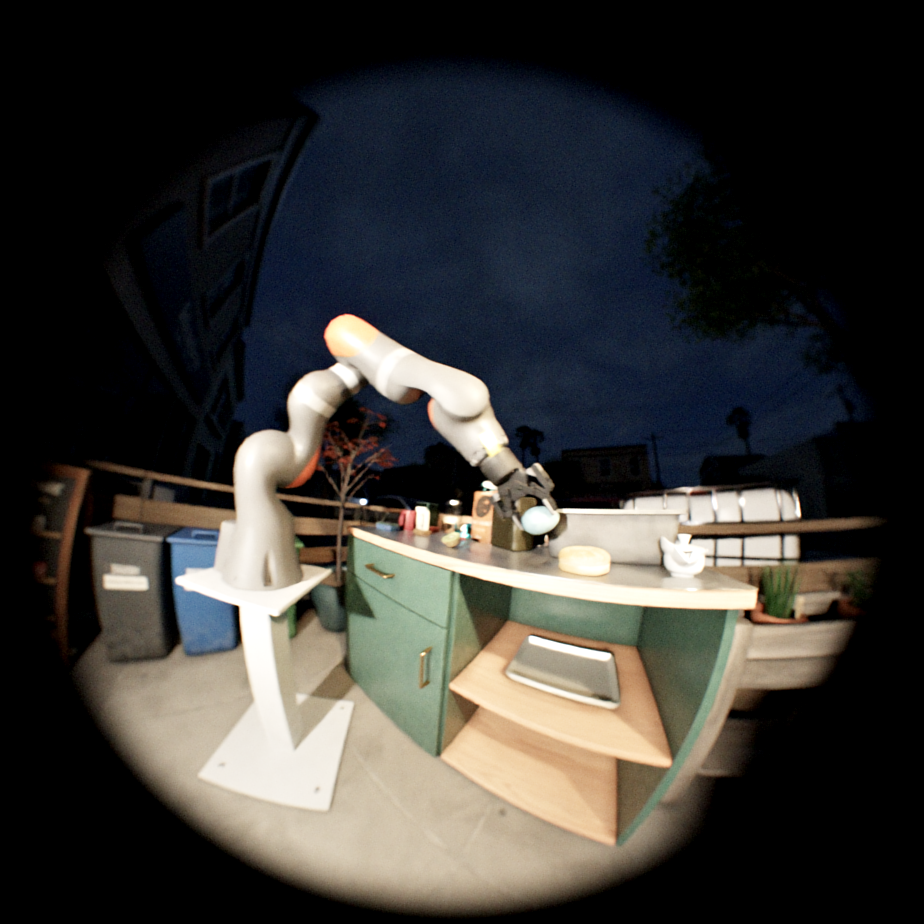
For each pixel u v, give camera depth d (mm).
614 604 566
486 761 323
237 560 321
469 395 333
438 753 353
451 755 345
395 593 560
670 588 203
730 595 138
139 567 286
